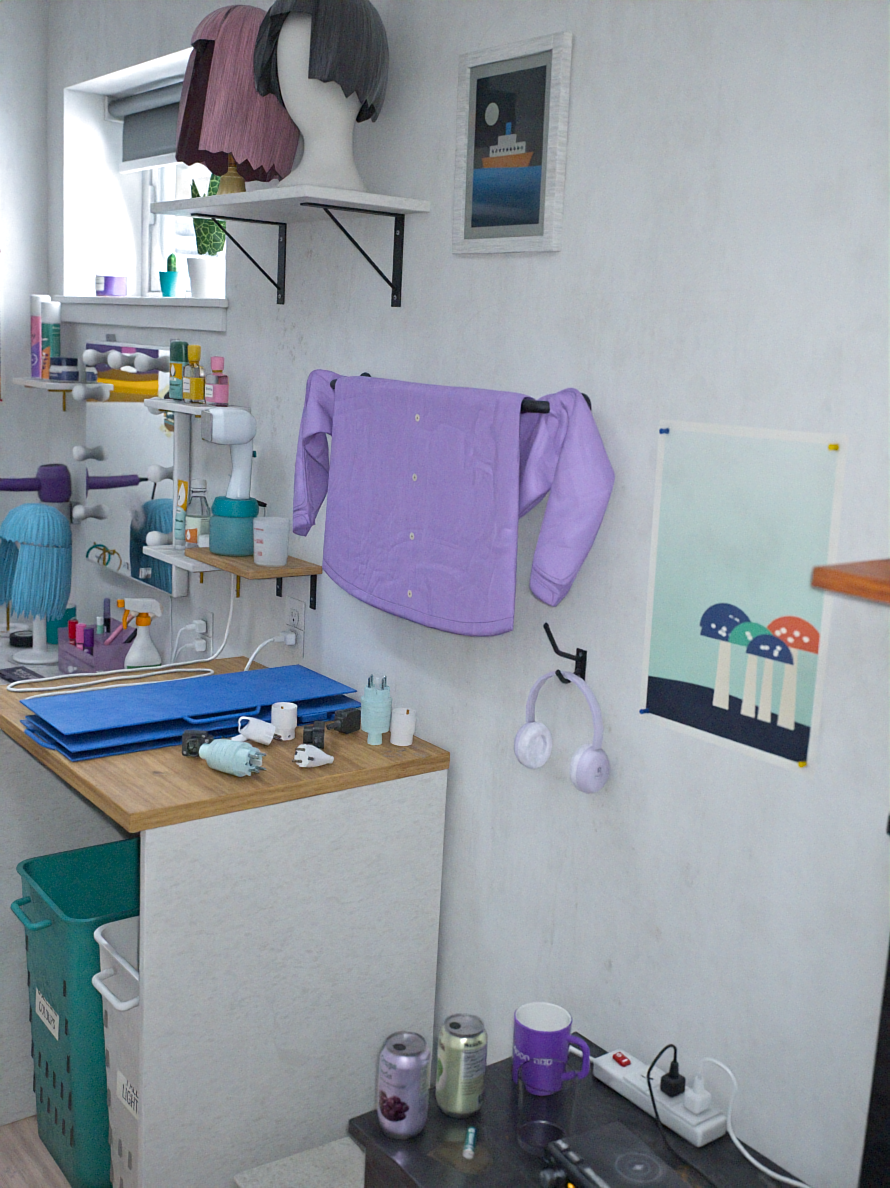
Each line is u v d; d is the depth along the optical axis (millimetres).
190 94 2343
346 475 2190
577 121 1814
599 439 1787
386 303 2217
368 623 2335
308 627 2506
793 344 1549
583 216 1818
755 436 1601
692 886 1745
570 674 1867
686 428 1692
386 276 2211
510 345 1964
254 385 2606
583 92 1800
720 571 1661
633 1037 1858
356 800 2040
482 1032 1696
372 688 2137
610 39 1752
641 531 1773
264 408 2581
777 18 1533
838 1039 1570
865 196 1455
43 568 3024
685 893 1756
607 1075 1788
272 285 2520
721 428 1644
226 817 1897
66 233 3354
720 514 1654
